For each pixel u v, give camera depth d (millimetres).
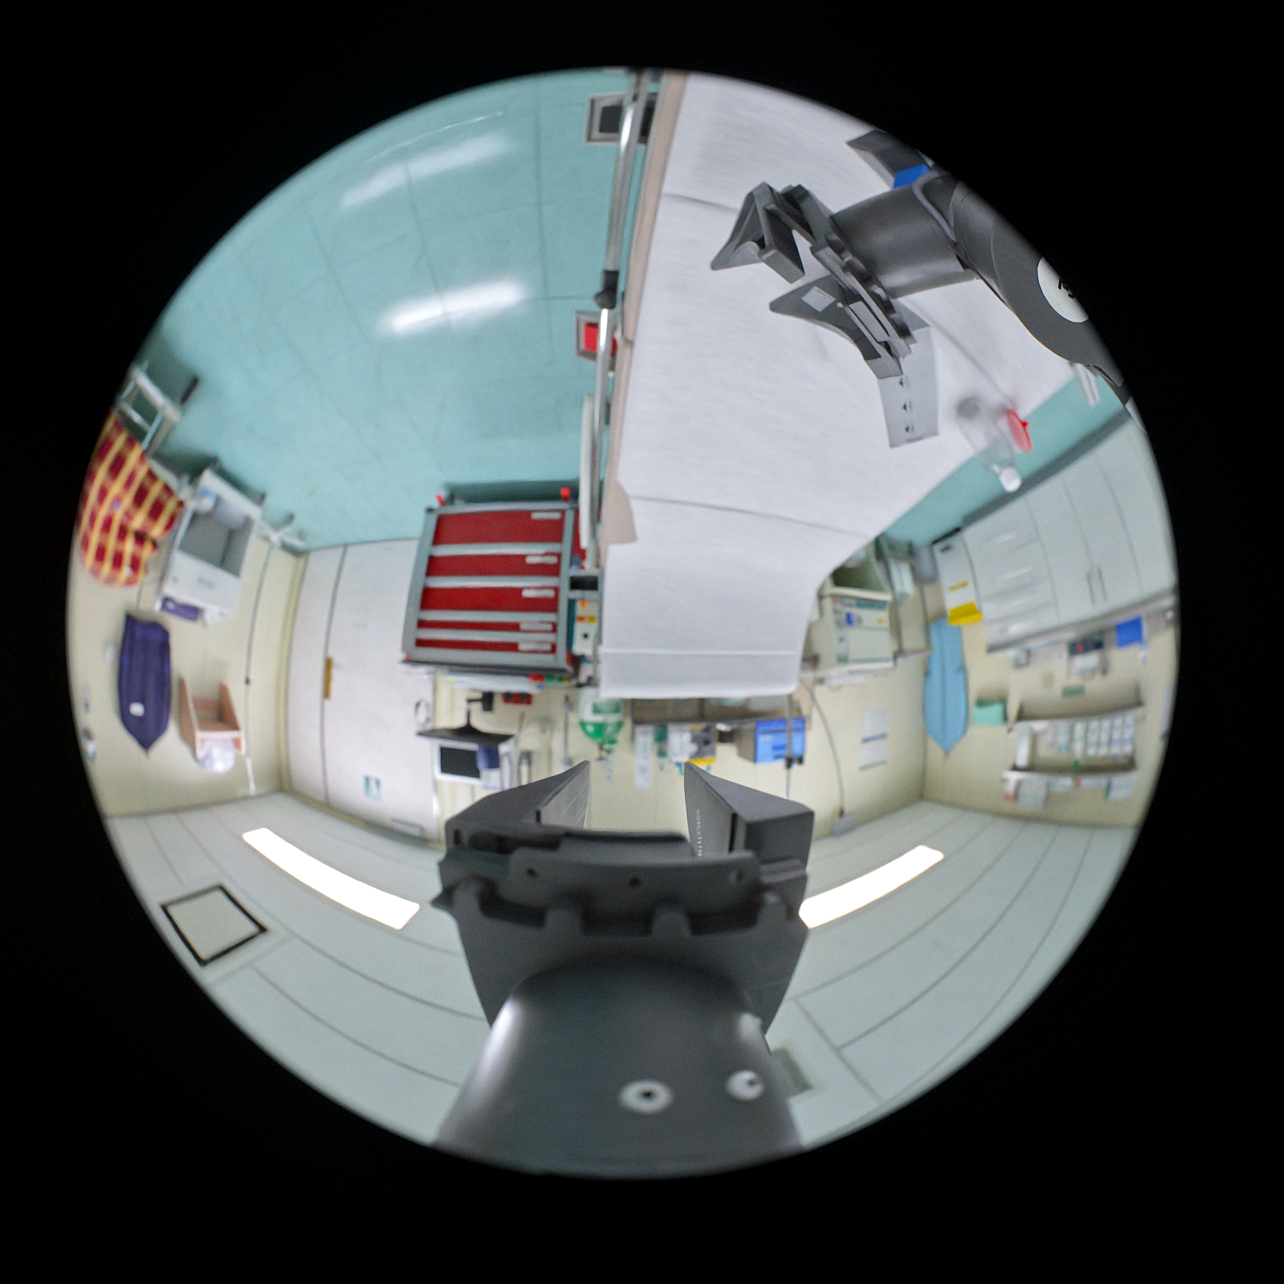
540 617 1239
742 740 1629
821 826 1643
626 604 798
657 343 262
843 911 824
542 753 1659
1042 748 661
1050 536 531
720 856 50
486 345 663
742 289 180
